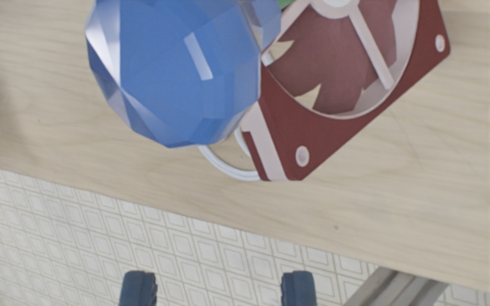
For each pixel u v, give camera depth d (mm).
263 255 1762
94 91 556
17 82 610
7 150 669
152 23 102
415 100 398
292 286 285
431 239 435
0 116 649
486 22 355
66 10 532
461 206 412
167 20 102
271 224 509
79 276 2325
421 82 391
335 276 1652
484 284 427
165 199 566
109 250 2152
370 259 470
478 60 366
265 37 118
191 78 103
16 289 2631
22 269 2532
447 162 404
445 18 366
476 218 410
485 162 390
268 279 1792
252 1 115
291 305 276
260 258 1774
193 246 1907
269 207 503
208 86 103
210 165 518
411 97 398
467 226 416
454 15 363
